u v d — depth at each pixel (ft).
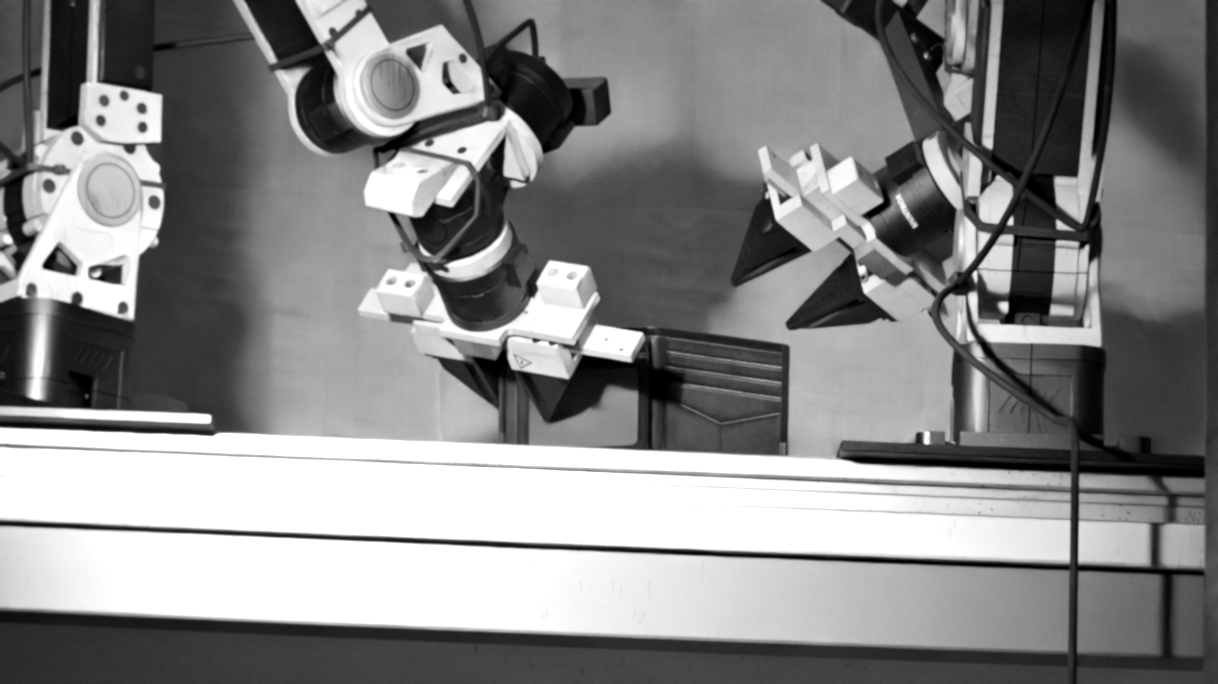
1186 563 6.160
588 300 7.279
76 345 6.344
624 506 6.113
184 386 9.441
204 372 9.438
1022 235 6.507
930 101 7.329
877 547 6.129
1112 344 9.587
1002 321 6.683
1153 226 9.692
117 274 9.508
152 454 6.132
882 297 7.462
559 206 9.619
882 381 9.591
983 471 6.208
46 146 6.425
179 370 9.452
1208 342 1.755
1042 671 7.412
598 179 9.635
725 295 9.566
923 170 7.220
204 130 9.569
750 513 6.125
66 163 6.423
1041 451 6.161
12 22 9.577
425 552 6.107
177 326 9.477
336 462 6.152
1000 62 6.462
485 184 7.007
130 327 6.460
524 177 7.189
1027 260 6.535
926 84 7.344
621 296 9.568
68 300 6.364
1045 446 6.193
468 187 7.008
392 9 9.683
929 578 6.157
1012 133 6.530
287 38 6.931
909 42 7.388
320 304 9.492
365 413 9.461
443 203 6.981
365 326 9.508
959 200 7.226
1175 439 9.585
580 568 6.120
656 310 9.552
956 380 6.470
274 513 6.069
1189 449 9.590
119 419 6.063
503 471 6.168
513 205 9.600
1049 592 6.167
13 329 6.309
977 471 6.207
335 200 9.562
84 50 6.525
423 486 6.136
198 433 6.129
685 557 6.136
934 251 7.498
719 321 9.548
